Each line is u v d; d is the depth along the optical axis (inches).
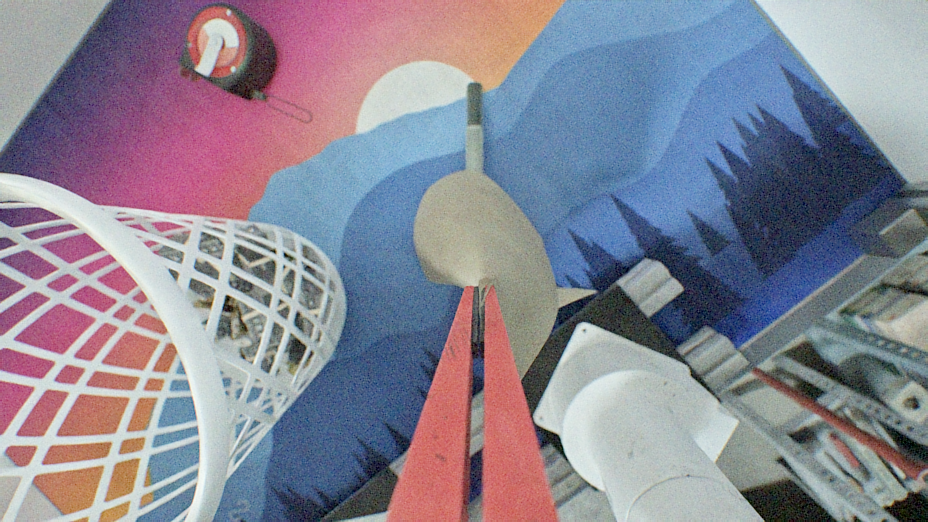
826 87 14.59
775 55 14.63
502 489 2.90
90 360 19.79
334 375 18.40
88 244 18.89
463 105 16.11
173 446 13.30
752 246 15.65
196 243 9.72
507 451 3.19
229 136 17.37
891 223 13.77
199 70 15.11
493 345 4.46
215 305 8.76
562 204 16.23
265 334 10.24
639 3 14.90
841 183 14.98
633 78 15.28
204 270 13.85
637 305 14.69
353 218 17.27
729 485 8.32
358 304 17.79
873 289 41.10
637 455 9.47
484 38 15.67
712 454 12.13
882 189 14.85
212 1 16.64
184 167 17.80
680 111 15.26
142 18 17.07
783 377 49.81
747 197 15.42
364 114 16.60
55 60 17.40
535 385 15.51
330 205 17.30
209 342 7.56
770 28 14.53
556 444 15.75
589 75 15.44
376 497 16.98
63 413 12.14
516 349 6.89
